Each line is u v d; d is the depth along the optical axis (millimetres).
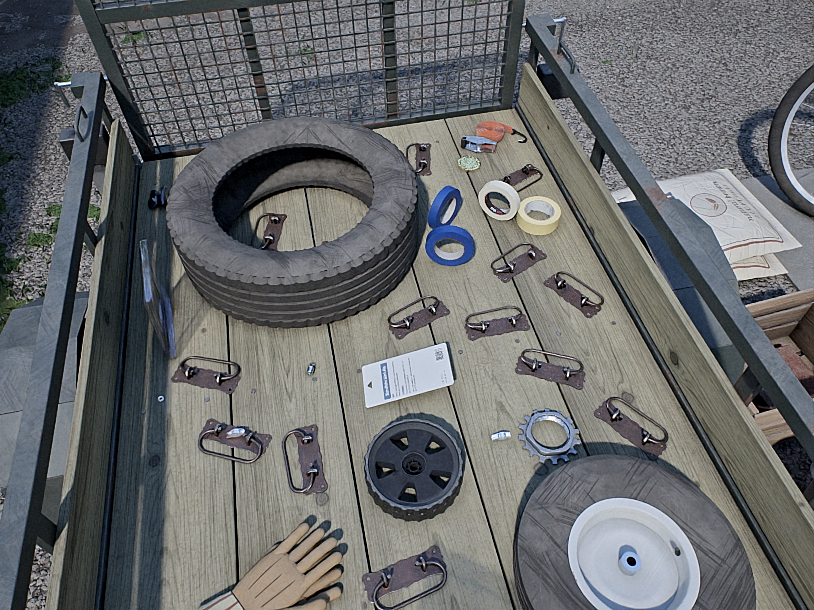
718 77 2986
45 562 1656
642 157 2633
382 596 1162
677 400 1407
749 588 1071
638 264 1486
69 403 1301
